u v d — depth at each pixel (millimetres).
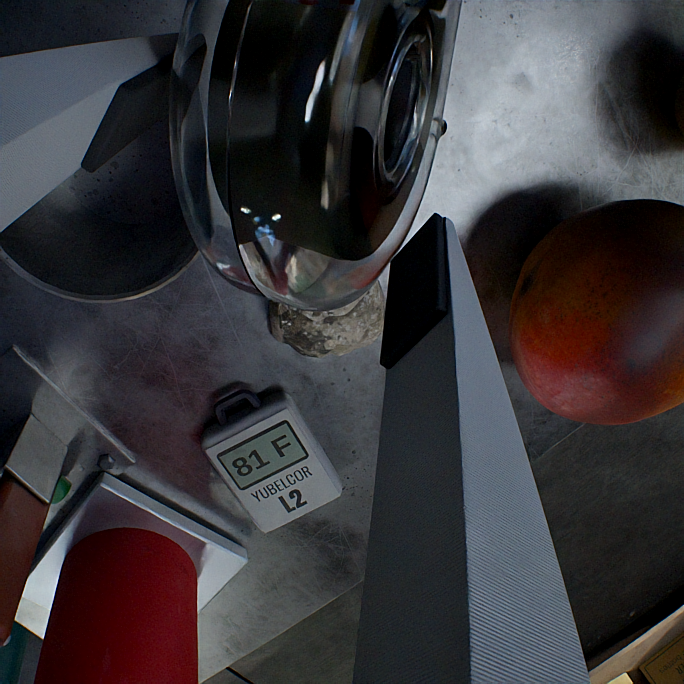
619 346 295
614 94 361
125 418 377
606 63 353
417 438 72
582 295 301
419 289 95
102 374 364
